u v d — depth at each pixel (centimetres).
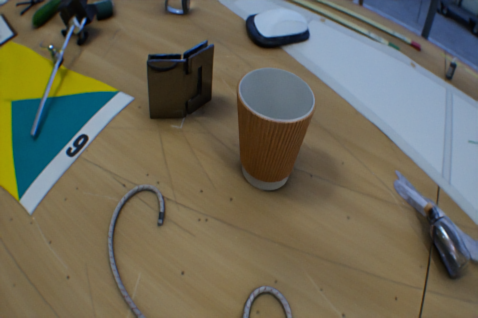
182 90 51.0
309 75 68.7
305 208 47.0
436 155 60.0
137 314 32.7
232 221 43.6
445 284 42.2
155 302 34.7
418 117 67.0
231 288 37.7
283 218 45.3
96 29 69.2
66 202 39.7
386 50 83.6
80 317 31.0
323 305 38.2
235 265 39.7
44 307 30.2
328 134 57.8
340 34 84.5
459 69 89.5
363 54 79.7
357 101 65.9
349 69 73.4
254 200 46.3
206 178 47.2
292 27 75.0
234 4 85.6
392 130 62.0
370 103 66.4
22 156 42.4
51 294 31.4
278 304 37.5
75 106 51.6
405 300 40.0
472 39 374.7
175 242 40.0
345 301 39.0
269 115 49.9
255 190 47.5
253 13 83.5
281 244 42.7
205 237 41.3
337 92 66.5
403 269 43.0
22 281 31.0
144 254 38.1
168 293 35.7
